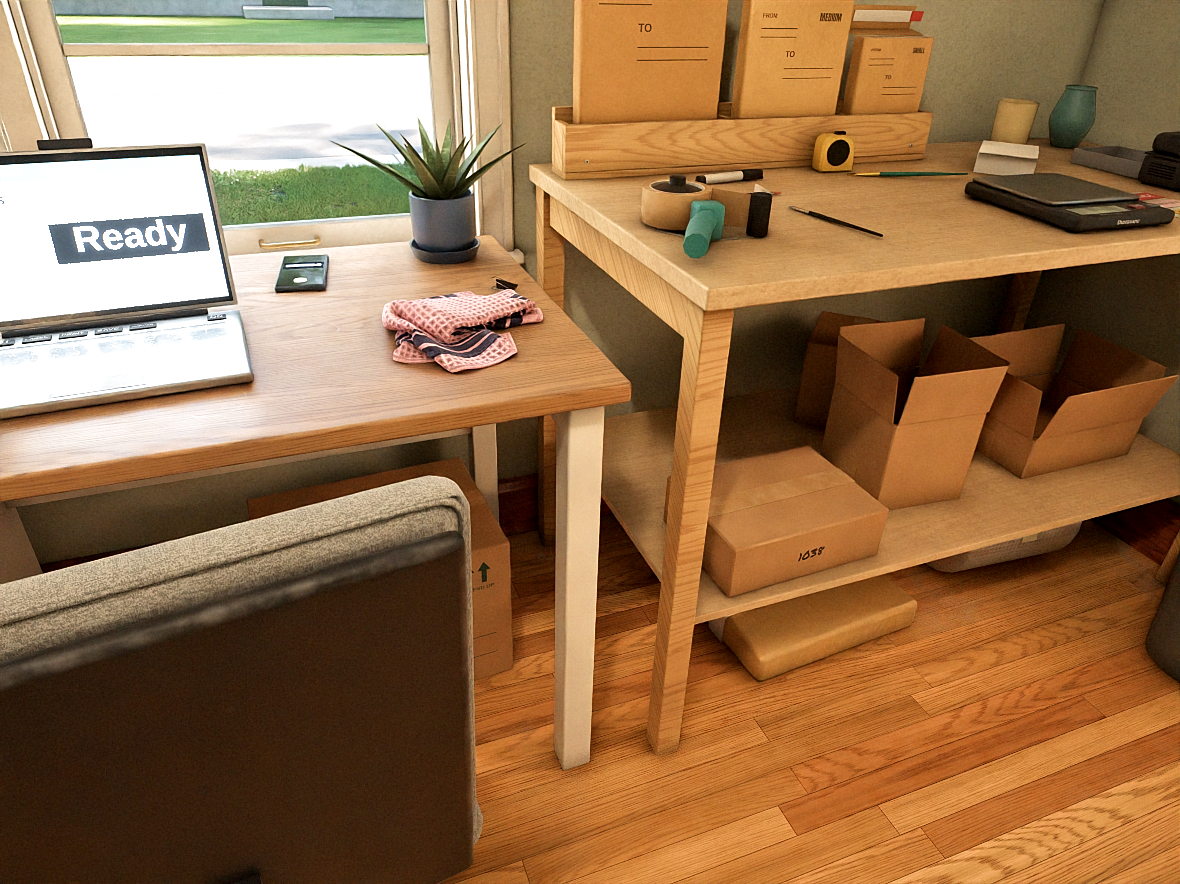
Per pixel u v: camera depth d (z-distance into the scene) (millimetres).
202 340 1023
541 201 1484
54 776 435
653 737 1393
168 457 821
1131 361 1717
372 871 642
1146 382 1586
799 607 1632
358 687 516
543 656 1591
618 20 1304
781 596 1324
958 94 1813
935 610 1740
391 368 1004
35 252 1009
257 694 476
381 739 557
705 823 1290
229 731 481
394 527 496
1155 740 1457
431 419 911
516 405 943
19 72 1204
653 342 1841
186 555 442
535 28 1420
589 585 1169
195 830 514
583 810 1303
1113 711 1513
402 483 507
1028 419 1592
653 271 1069
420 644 523
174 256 1071
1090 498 1593
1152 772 1398
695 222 1013
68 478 794
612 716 1468
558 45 1448
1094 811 1329
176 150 1049
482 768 1366
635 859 1234
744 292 959
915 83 1566
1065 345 2075
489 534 1419
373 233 1562
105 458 807
